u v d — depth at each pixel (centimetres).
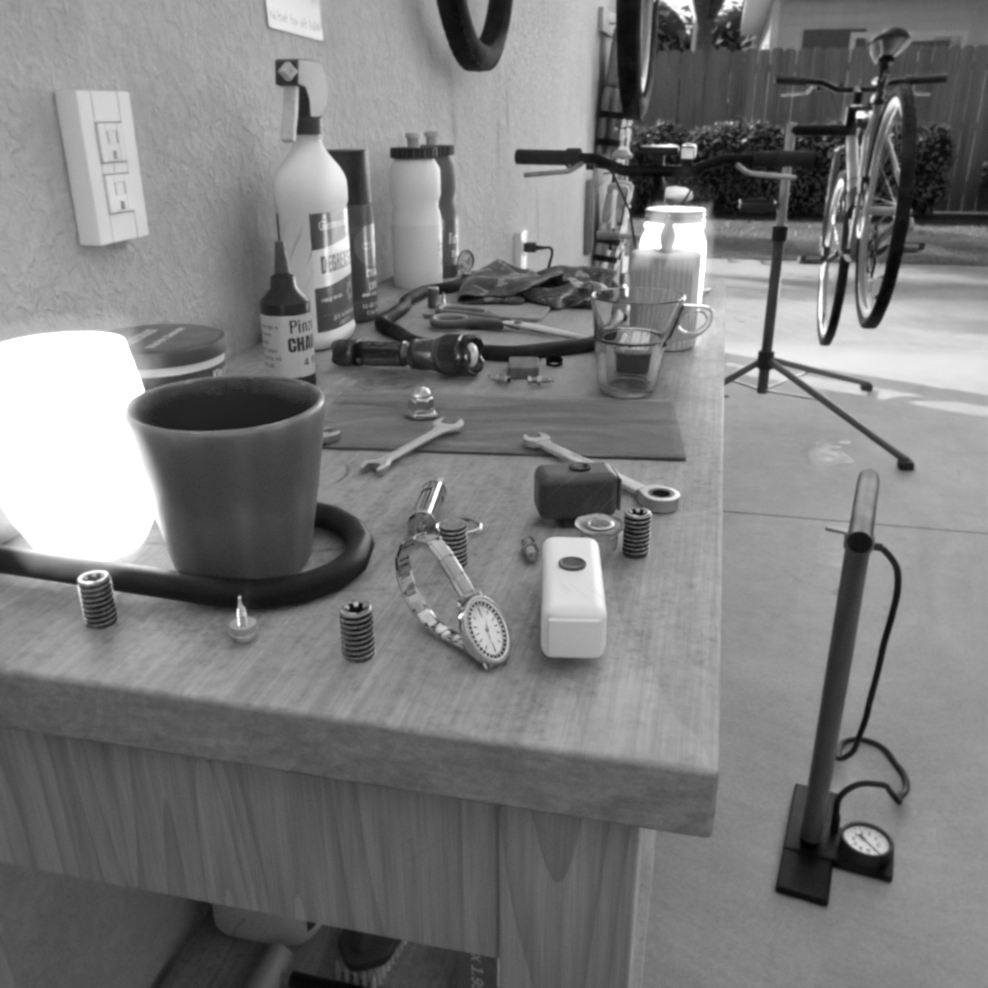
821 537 268.1
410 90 149.6
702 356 98.6
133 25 79.3
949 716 188.8
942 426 361.6
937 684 199.3
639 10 172.8
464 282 126.6
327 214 96.8
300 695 41.6
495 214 213.8
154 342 69.4
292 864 48.3
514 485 64.8
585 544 48.0
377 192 139.0
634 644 45.4
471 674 43.1
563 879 43.1
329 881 48.1
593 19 336.4
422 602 47.0
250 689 42.0
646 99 203.4
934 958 135.0
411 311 121.3
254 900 50.0
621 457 69.5
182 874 50.5
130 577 48.6
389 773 40.5
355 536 53.4
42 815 51.3
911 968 133.4
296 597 48.4
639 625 47.1
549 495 56.7
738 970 133.2
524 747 38.3
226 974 95.9
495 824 44.1
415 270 135.1
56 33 70.3
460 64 162.8
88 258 76.1
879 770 173.5
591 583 44.1
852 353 470.2
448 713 40.3
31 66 68.1
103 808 49.9
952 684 199.3
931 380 423.0
